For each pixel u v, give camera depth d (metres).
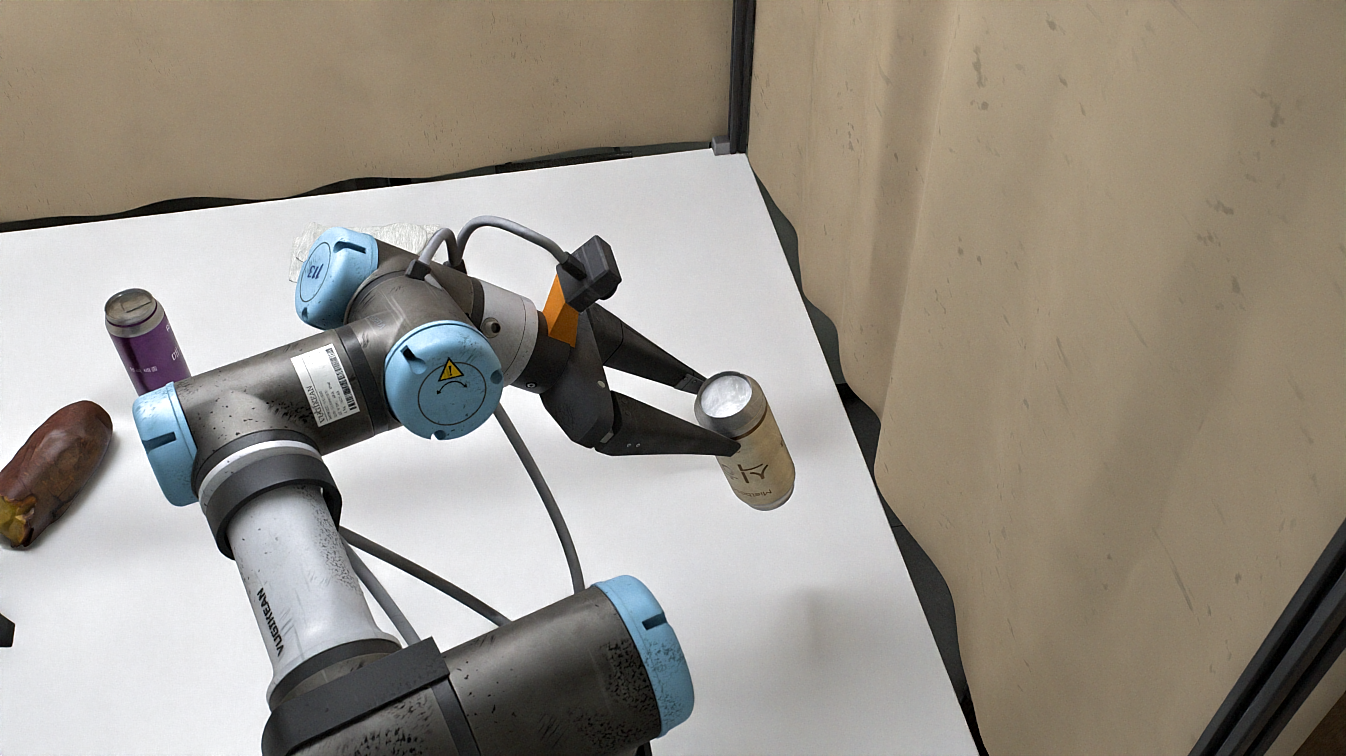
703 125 1.538
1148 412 0.684
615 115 1.514
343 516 1.160
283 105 1.402
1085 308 0.736
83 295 1.367
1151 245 0.652
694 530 1.148
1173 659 0.707
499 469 1.198
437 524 1.153
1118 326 0.698
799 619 1.083
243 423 0.618
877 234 1.117
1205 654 0.662
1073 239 0.747
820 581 1.109
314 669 0.538
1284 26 0.526
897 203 1.071
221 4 1.297
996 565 0.939
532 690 0.528
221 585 1.108
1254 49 0.547
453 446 1.218
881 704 1.027
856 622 1.080
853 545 1.136
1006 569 0.917
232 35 1.324
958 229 0.913
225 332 1.327
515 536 1.144
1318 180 0.530
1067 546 0.801
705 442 0.871
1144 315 0.668
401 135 1.460
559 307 0.785
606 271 0.762
